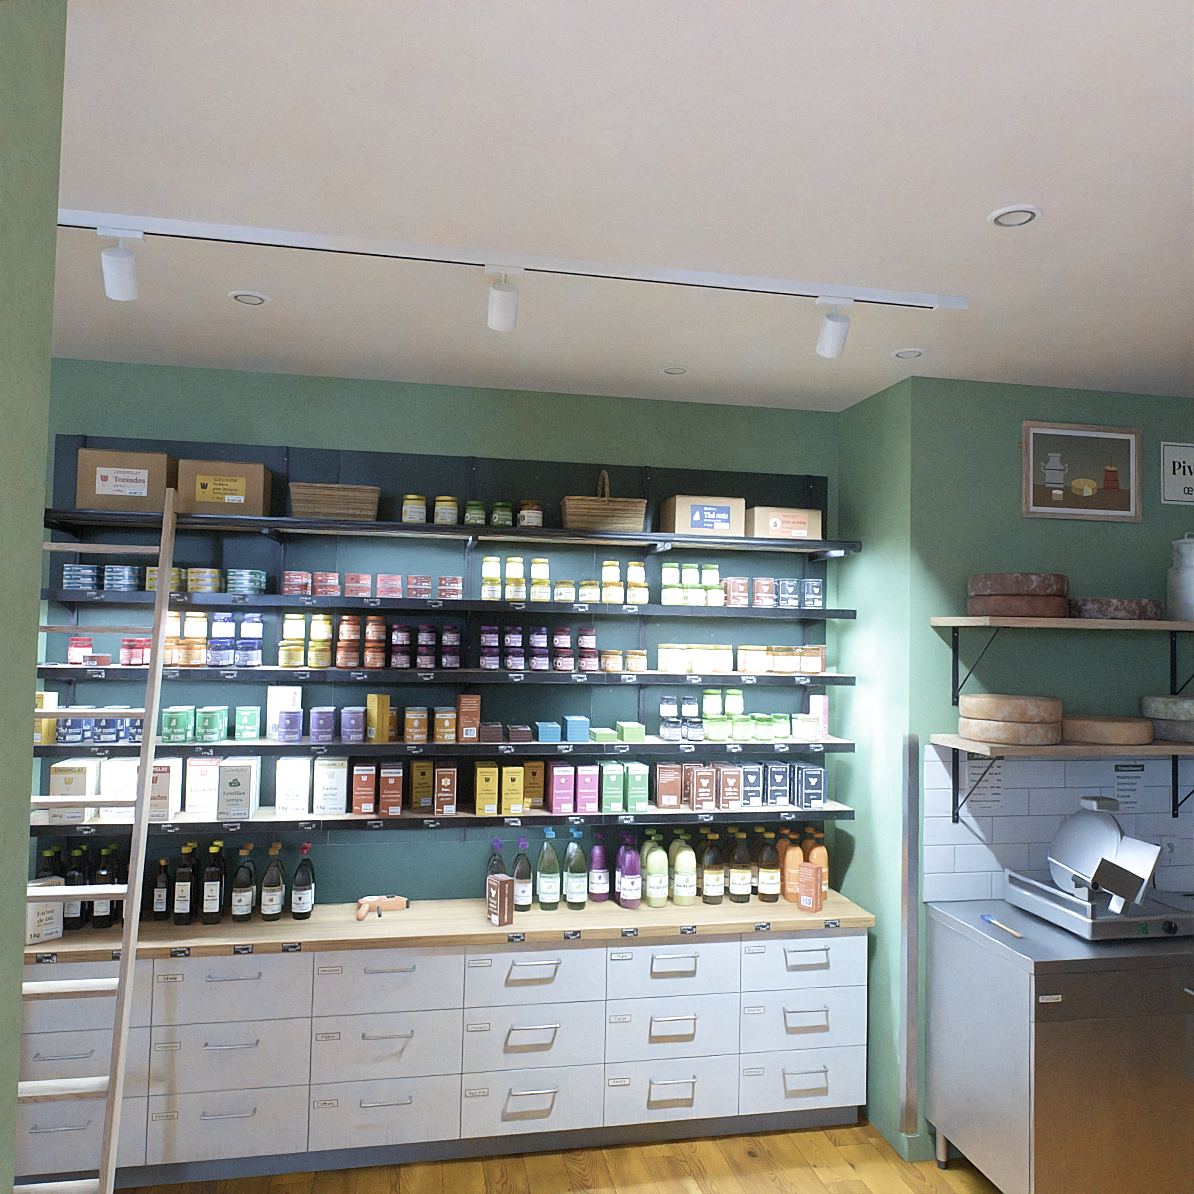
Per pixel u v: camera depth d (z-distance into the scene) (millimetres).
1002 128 1743
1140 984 2828
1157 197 2002
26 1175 2998
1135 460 3573
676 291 2616
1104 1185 2780
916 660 3379
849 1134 3470
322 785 3354
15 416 843
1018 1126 2809
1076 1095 2772
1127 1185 2794
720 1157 3301
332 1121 3122
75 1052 2979
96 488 3179
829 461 3988
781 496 3932
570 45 1521
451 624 3646
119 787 3225
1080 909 3006
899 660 3442
